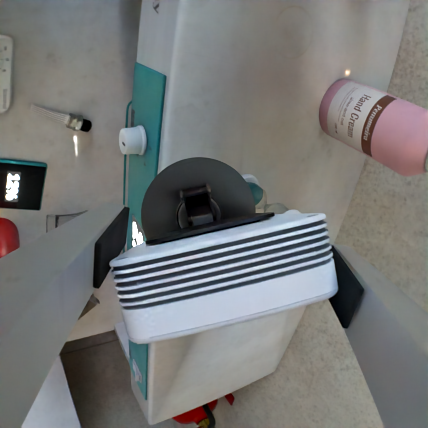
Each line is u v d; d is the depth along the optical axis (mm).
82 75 381
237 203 209
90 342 1656
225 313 96
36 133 390
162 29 221
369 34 282
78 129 398
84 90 393
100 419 1315
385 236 384
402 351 66
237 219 140
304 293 97
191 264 95
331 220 417
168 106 232
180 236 126
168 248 99
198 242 98
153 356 384
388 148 245
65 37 346
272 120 282
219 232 121
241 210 210
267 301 96
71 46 355
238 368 521
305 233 98
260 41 235
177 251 95
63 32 341
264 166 307
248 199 209
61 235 83
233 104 254
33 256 70
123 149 268
